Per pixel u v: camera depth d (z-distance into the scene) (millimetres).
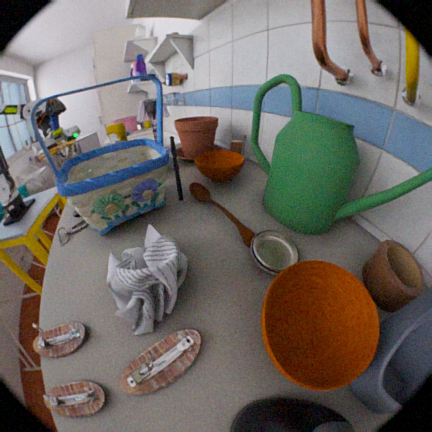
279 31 210
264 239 229
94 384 81
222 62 409
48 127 306
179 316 155
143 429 59
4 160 269
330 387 58
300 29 173
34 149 279
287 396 86
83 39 1150
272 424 53
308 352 110
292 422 50
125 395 84
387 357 55
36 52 691
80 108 2100
